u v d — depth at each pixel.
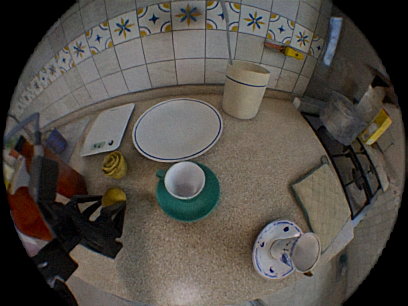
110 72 0.299
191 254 0.172
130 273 0.138
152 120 0.337
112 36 0.194
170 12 0.182
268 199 0.227
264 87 0.270
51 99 0.258
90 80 0.292
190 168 0.202
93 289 0.151
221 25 0.229
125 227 0.189
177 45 0.278
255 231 0.193
